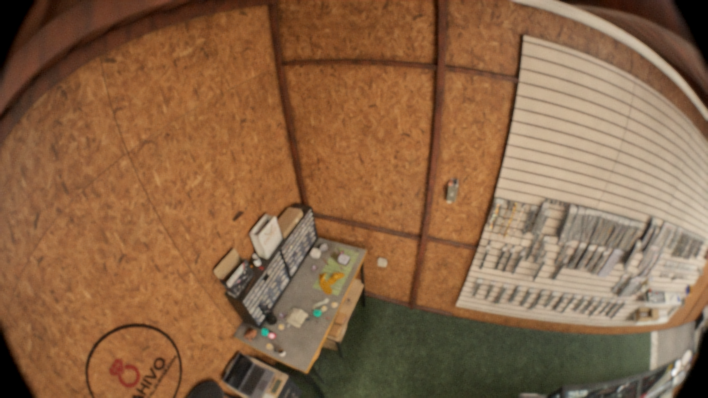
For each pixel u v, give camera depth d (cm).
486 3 111.6
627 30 60.9
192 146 129.1
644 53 38.3
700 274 76.5
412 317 286.6
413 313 290.3
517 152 152.1
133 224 101.3
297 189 240.9
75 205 69.8
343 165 214.1
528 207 170.1
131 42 77.2
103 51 62.0
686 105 59.2
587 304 195.3
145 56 87.3
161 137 109.3
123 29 66.6
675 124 75.7
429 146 178.5
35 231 47.8
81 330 67.5
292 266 225.2
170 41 96.9
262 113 177.3
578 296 194.7
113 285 90.4
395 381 230.5
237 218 174.1
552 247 179.3
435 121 162.5
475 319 272.3
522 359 225.1
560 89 118.4
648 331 176.0
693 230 88.4
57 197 60.0
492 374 220.4
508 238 191.4
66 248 65.3
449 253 228.2
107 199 86.1
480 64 134.5
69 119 59.8
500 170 167.9
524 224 178.9
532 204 168.7
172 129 114.4
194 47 111.7
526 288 213.6
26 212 42.3
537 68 118.2
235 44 137.2
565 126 128.8
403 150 187.6
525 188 163.3
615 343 195.9
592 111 114.9
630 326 188.2
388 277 278.1
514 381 208.4
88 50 54.5
